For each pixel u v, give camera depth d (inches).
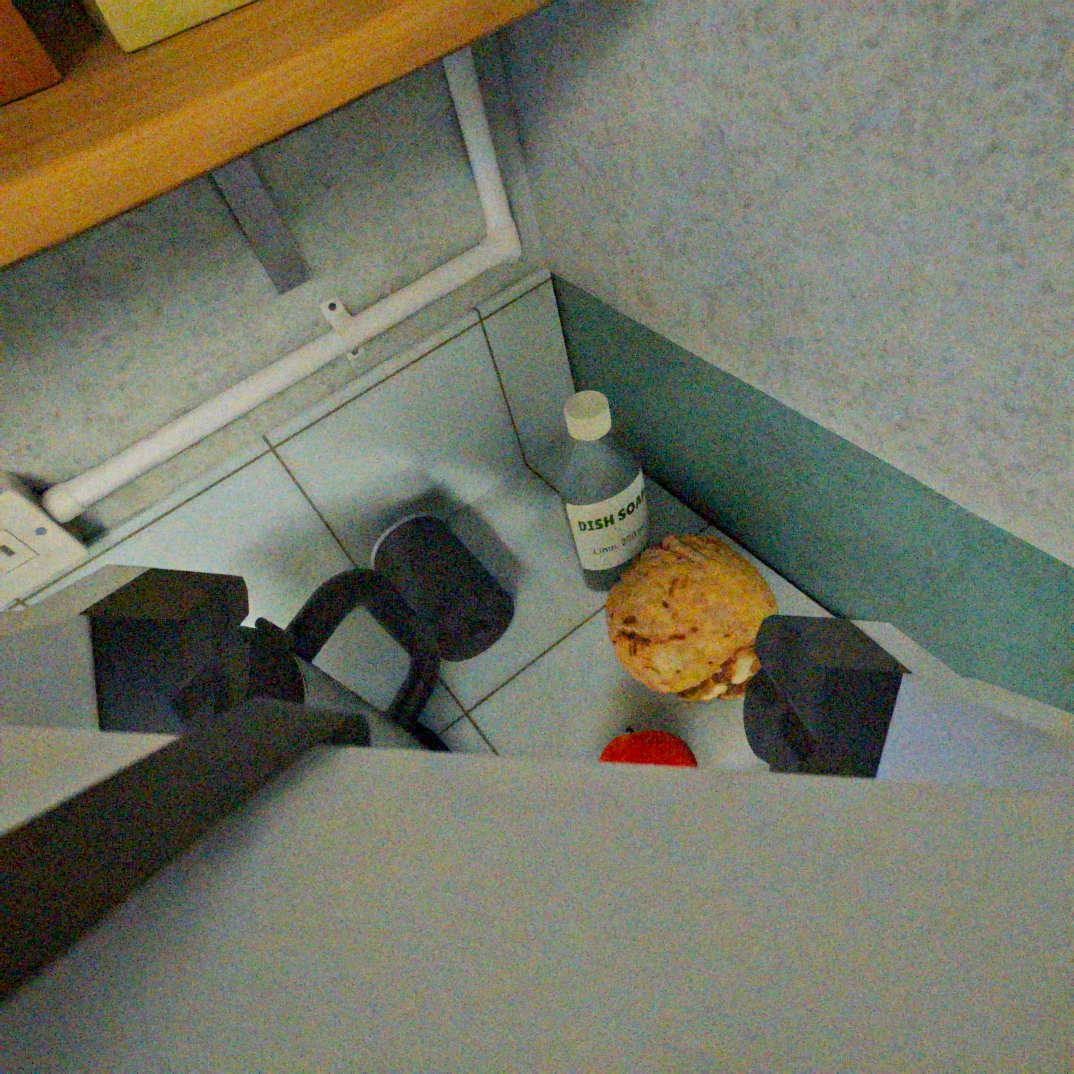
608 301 21.94
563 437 28.87
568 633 23.32
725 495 23.27
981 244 11.49
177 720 2.73
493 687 22.68
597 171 18.48
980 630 17.04
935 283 12.55
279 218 17.59
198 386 19.20
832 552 20.18
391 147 18.55
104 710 2.70
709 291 17.72
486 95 19.25
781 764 3.03
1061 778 2.30
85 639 2.58
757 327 17.06
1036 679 16.50
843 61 11.56
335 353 20.11
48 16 12.90
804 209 13.88
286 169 17.37
